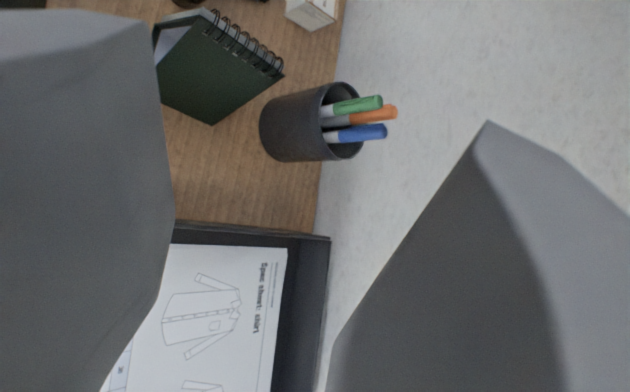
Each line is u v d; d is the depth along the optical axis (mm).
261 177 380
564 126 280
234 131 352
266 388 367
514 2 326
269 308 366
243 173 362
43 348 53
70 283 54
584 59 279
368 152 416
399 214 372
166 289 282
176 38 296
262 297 358
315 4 370
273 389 381
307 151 339
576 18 288
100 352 72
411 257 52
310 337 369
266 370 366
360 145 361
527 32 313
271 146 368
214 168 336
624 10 266
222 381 326
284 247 386
